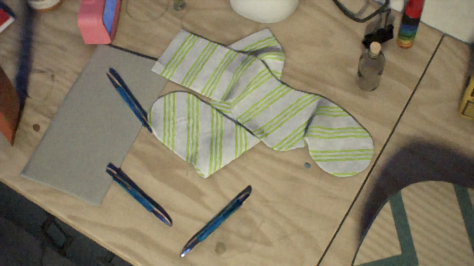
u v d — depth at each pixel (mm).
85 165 1019
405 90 1053
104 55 1104
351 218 965
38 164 1023
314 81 1067
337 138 1018
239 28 1119
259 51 1091
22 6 1165
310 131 997
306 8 1131
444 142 1010
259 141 1019
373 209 969
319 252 945
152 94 1069
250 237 960
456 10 1041
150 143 1033
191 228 970
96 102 1067
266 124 1033
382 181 988
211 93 1062
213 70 1081
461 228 889
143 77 1082
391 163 999
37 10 1148
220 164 1000
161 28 1127
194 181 1002
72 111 1061
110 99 1068
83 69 1094
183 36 1113
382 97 1049
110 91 1074
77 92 1075
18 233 1932
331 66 1078
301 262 940
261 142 1025
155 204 989
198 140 1026
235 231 965
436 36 1095
